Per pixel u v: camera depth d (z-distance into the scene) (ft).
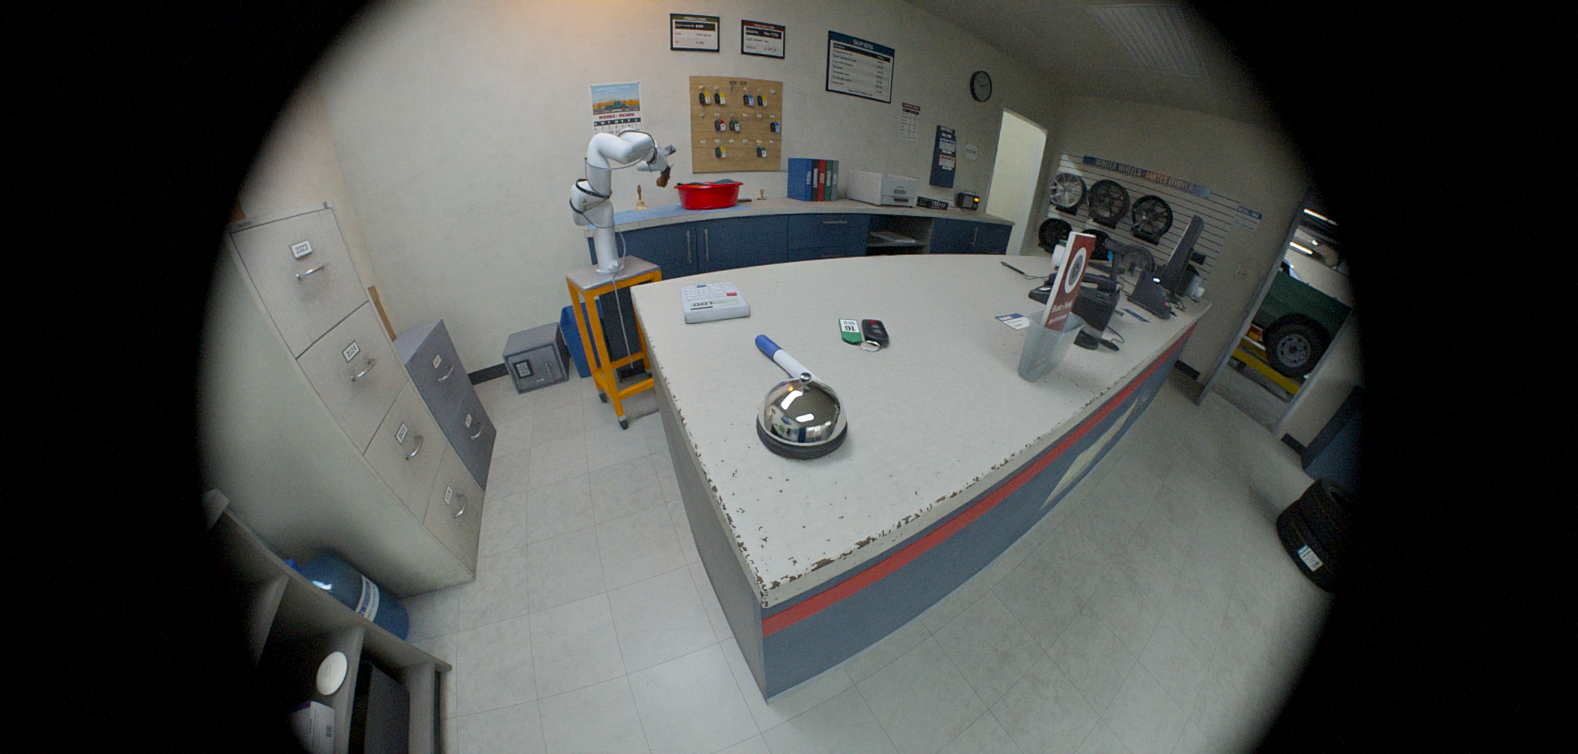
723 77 5.452
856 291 2.146
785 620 1.202
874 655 3.123
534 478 4.762
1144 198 7.695
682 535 4.229
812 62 5.878
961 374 1.424
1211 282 6.894
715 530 1.480
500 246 5.529
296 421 1.538
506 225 5.373
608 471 4.981
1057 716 2.361
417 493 2.778
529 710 2.393
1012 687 2.692
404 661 2.095
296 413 1.518
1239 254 5.808
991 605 3.455
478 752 1.944
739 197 7.269
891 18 5.644
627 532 4.201
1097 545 3.918
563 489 4.651
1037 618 3.250
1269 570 2.915
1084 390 1.379
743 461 1.017
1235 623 2.511
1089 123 8.510
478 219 5.022
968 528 1.722
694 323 1.723
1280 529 3.332
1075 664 2.744
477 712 2.235
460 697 2.296
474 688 2.410
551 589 3.469
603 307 5.710
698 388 1.291
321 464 1.800
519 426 5.664
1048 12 4.187
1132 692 2.333
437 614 2.913
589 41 4.080
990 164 9.488
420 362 3.348
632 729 2.448
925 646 3.160
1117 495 4.599
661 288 2.143
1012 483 1.648
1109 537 3.994
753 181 7.169
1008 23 5.242
